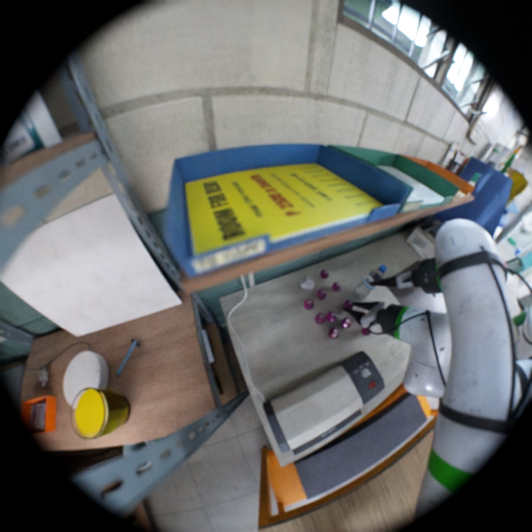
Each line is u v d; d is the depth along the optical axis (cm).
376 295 65.7
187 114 19.8
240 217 18.8
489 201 60.3
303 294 65.9
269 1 9.7
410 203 21.7
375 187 23.5
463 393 11.2
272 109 24.0
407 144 41.1
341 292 66.7
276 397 41.4
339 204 21.8
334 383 39.2
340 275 72.4
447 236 19.6
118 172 18.4
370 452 57.0
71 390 23.0
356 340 53.6
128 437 22.4
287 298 64.6
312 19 12.6
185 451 12.9
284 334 55.5
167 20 8.5
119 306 37.0
